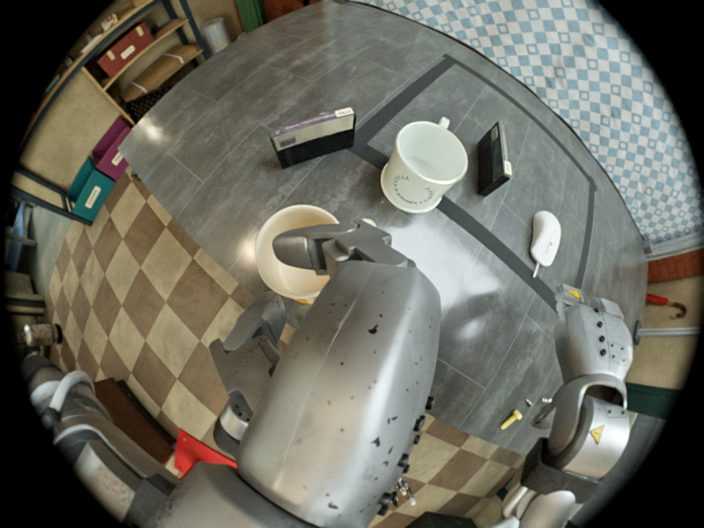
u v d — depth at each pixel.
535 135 0.368
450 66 0.383
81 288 0.888
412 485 0.877
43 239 0.866
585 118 0.342
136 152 0.296
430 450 0.928
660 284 0.609
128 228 1.002
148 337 0.914
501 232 0.315
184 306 0.969
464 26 0.367
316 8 0.410
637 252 0.362
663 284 0.579
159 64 0.846
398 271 0.069
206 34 0.932
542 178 0.346
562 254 0.321
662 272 0.575
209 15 0.903
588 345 0.109
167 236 1.020
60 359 0.729
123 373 0.844
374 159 0.318
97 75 0.518
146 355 0.893
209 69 0.341
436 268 0.297
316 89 0.338
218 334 0.964
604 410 0.062
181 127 0.310
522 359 0.284
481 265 0.303
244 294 1.008
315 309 0.062
